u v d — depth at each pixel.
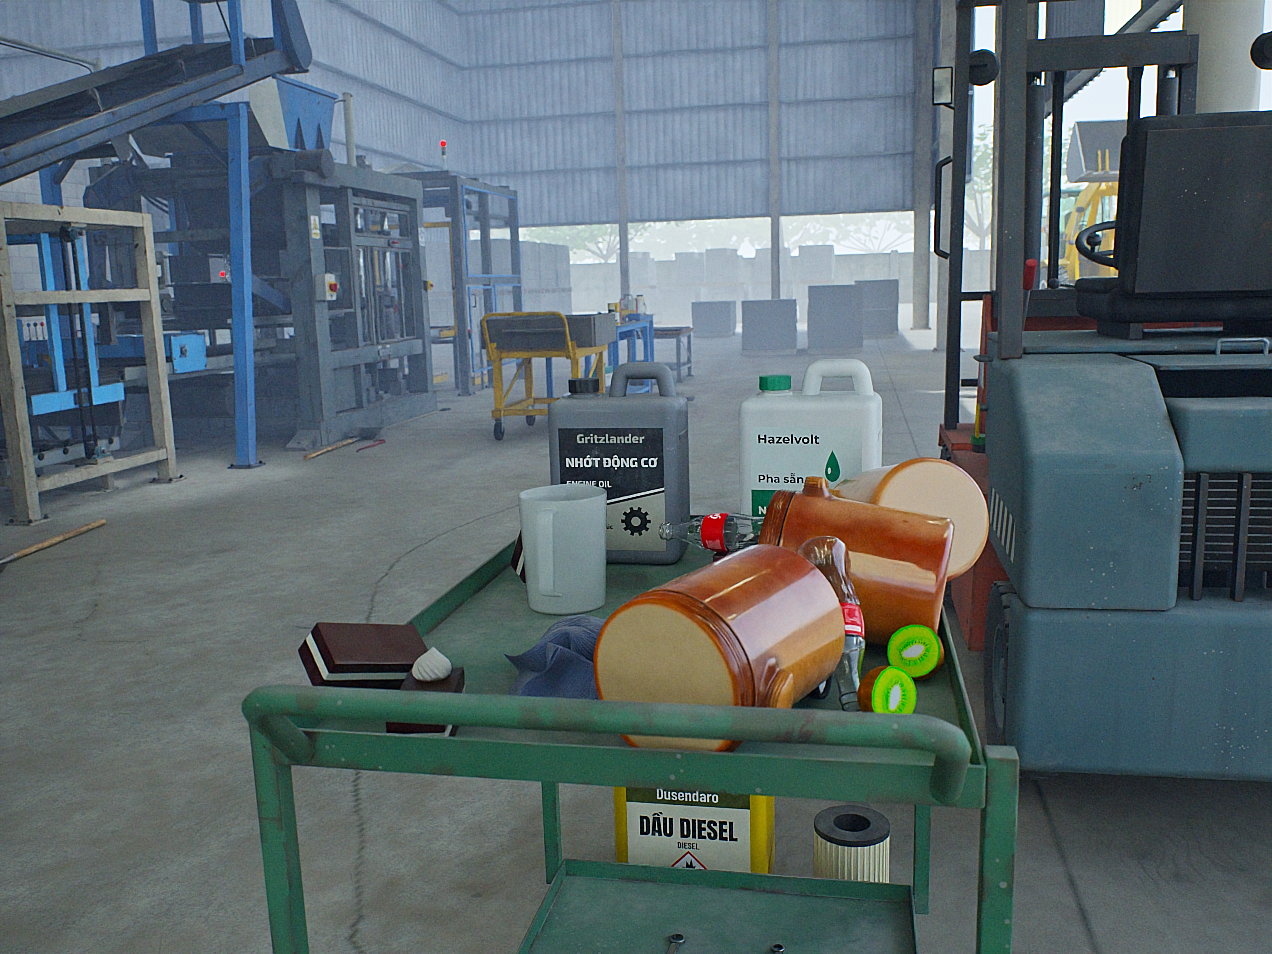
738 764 0.866
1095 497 2.046
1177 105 3.798
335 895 2.181
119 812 2.561
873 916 1.768
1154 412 2.107
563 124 25.252
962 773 0.780
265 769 0.965
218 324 8.017
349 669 1.028
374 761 0.932
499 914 2.099
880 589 1.109
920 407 9.981
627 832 2.055
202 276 9.429
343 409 9.246
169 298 7.338
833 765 0.850
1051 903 2.071
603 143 25.175
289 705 0.833
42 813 2.565
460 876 2.240
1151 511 2.030
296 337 8.618
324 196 10.697
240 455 7.724
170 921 2.103
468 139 25.761
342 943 2.018
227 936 2.049
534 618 1.342
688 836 2.032
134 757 2.870
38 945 2.032
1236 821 2.349
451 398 12.197
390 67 21.621
